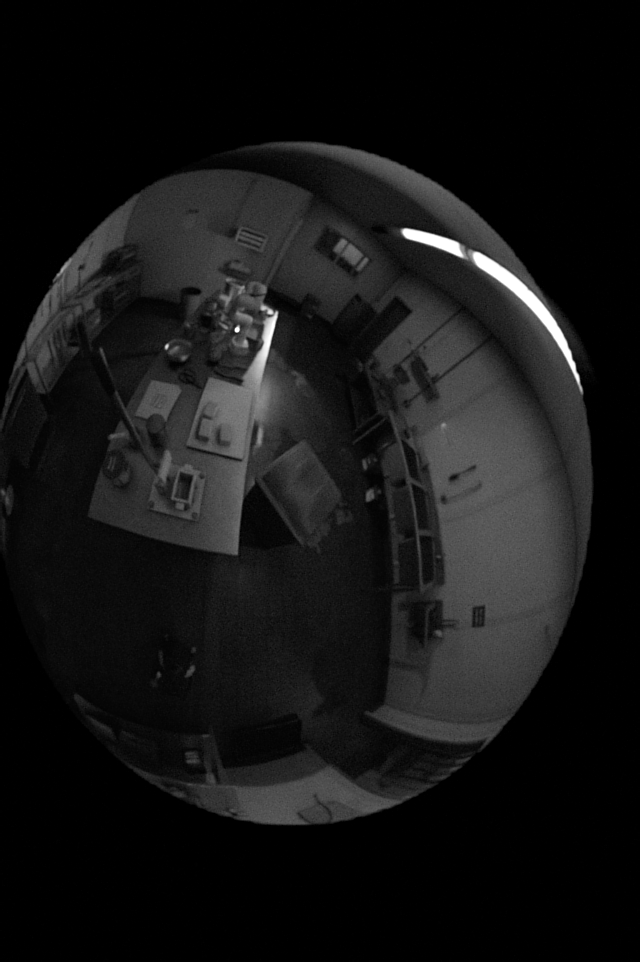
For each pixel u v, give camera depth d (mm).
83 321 707
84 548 848
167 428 815
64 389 871
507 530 1051
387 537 2626
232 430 993
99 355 171
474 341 1423
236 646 1305
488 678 590
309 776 548
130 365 1476
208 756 534
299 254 2799
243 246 1439
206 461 884
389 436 2953
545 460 642
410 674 1523
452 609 1420
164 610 1117
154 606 1082
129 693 594
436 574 1718
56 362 639
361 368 3319
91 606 730
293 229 1396
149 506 662
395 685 1620
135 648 841
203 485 827
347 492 2589
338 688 1553
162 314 1894
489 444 1369
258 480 1106
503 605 854
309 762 754
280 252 1743
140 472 687
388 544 2578
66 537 743
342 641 1813
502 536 1096
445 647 1296
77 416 996
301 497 1165
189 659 928
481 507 1407
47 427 697
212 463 898
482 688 579
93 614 716
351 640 1872
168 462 579
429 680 1252
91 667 464
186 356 914
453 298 1582
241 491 935
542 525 630
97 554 918
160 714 656
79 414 1015
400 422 2323
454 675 1006
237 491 924
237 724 950
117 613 868
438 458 2057
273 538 1435
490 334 1141
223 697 1038
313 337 3773
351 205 1184
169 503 717
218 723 879
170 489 737
